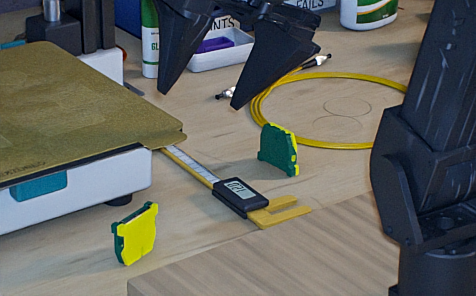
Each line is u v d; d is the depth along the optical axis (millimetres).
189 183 1190
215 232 1107
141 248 1068
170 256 1069
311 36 1049
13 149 1019
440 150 856
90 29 1302
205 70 1437
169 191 1175
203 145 1264
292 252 1001
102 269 1050
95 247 1082
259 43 1051
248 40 1482
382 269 980
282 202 1147
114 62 1325
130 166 1123
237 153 1248
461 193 891
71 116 1077
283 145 1195
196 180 1195
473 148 865
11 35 1531
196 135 1285
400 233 885
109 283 1030
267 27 1049
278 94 1381
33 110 1088
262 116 1321
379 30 1562
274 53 1037
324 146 1260
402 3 1652
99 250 1077
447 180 877
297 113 1336
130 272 1046
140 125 1063
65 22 1286
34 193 1037
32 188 1034
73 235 1100
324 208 1067
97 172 1103
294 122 1316
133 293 960
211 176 1191
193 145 1263
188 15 937
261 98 1363
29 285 1027
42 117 1075
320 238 1022
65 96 1116
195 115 1329
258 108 1340
